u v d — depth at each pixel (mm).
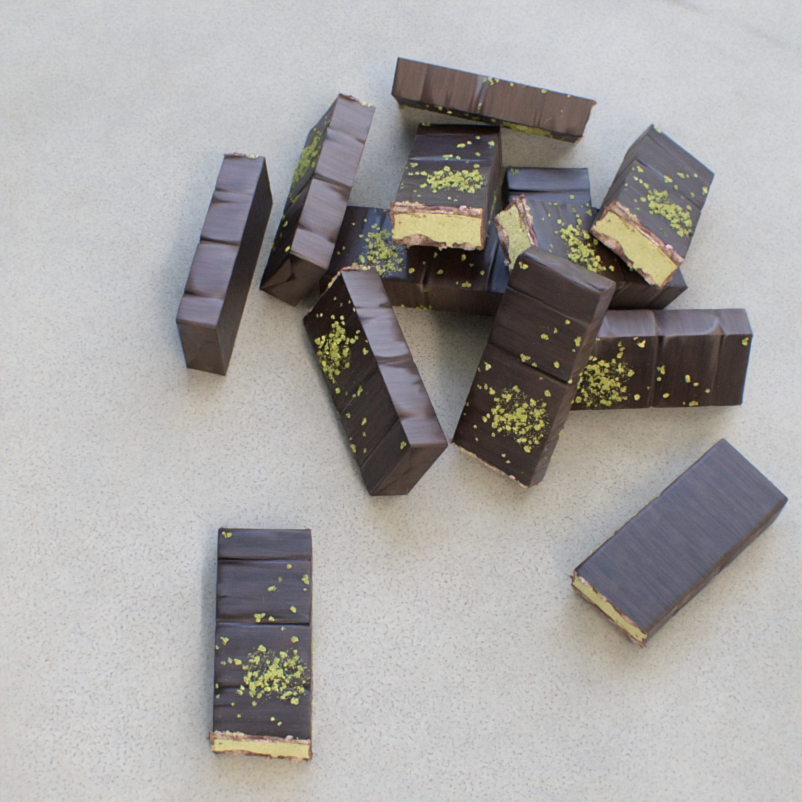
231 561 860
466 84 968
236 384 928
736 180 1005
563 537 898
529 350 872
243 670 835
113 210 974
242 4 1045
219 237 915
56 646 858
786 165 1012
